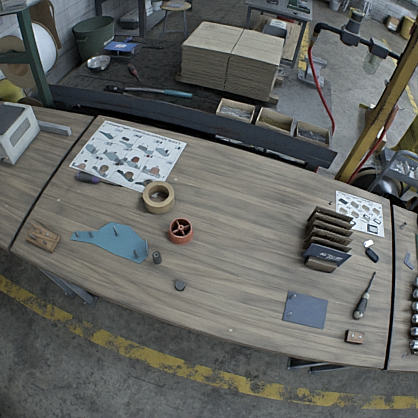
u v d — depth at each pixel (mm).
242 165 1206
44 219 993
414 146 2035
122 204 1060
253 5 2413
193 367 1546
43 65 1379
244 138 1316
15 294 1622
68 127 1223
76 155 1164
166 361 1550
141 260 954
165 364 1540
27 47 1116
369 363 814
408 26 4967
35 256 914
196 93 1437
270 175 1193
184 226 992
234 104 1335
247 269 974
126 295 888
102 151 1185
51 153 1186
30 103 1606
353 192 1193
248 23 2642
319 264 963
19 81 1447
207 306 897
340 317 903
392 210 1200
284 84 1567
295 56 2812
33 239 923
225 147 1250
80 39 2519
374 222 1121
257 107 1420
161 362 1543
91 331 1587
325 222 997
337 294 947
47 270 896
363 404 1434
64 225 991
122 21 3048
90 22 2691
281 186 1168
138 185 1109
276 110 1424
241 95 1461
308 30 4151
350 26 804
